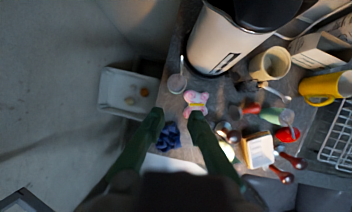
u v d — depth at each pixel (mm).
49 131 412
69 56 422
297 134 296
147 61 1195
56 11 331
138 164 78
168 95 349
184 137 369
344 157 375
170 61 333
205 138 100
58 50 374
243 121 356
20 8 250
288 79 332
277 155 357
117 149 1185
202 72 302
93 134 711
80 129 584
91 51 526
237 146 371
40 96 354
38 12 287
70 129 516
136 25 596
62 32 369
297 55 282
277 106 346
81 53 473
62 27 364
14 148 309
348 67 319
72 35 409
